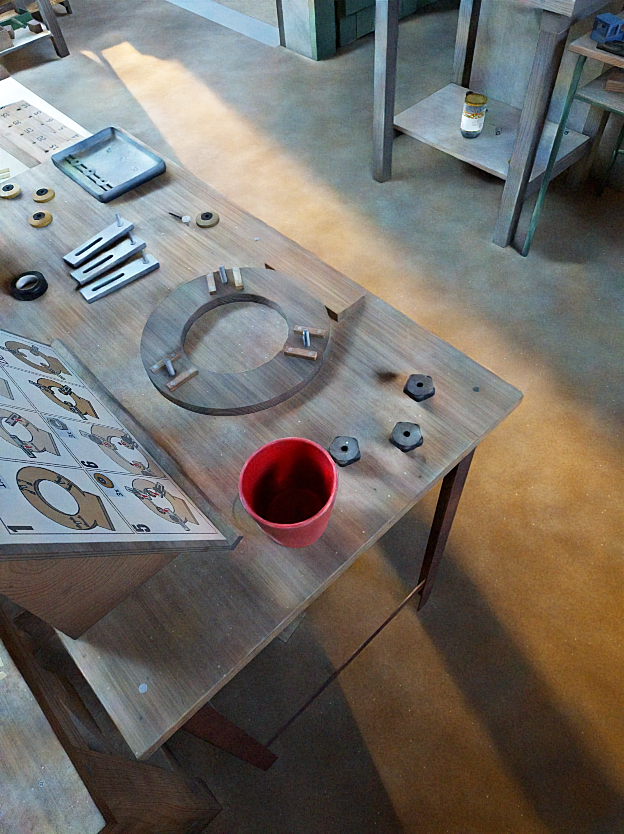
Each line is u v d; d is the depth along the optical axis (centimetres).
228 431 76.7
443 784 127.9
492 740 132.1
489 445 176.7
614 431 176.6
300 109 299.2
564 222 234.1
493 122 236.1
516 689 137.8
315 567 65.2
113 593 62.1
